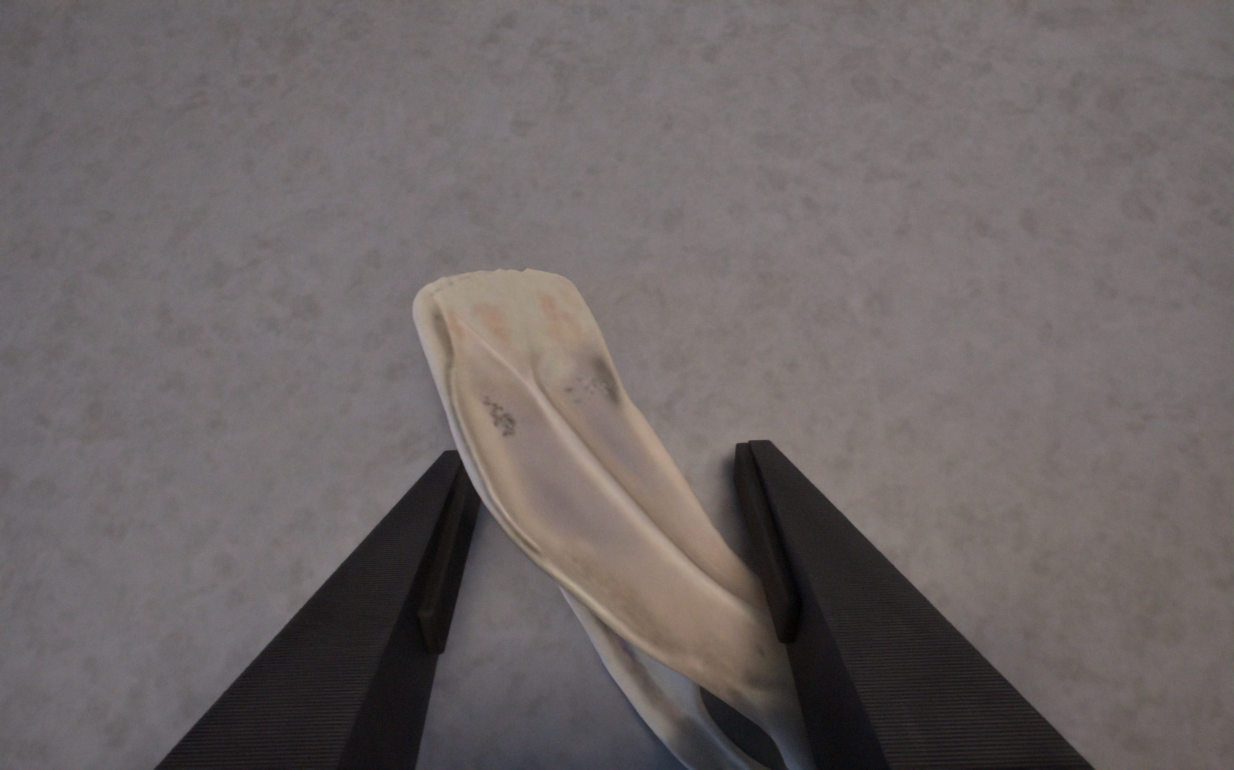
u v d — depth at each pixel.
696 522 0.100
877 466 0.109
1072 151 0.123
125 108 0.133
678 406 0.113
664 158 0.126
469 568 0.107
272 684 0.060
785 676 0.083
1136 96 0.126
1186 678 0.099
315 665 0.062
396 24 0.136
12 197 0.128
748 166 0.125
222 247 0.124
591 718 0.101
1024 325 0.115
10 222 0.127
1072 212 0.120
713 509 0.108
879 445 0.110
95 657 0.105
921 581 0.104
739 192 0.123
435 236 0.123
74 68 0.136
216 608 0.107
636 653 0.097
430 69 0.133
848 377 0.113
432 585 0.078
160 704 0.103
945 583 0.104
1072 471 0.108
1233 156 0.122
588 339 0.113
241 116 0.131
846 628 0.064
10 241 0.126
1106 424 0.110
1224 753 0.097
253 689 0.060
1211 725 0.098
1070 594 0.103
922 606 0.067
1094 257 0.118
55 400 0.117
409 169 0.127
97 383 0.118
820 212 0.122
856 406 0.112
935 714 0.055
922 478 0.108
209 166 0.129
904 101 0.127
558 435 0.097
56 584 0.109
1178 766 0.096
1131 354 0.113
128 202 0.127
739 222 0.122
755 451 0.098
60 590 0.108
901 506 0.107
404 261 0.122
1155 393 0.111
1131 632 0.101
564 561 0.086
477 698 0.102
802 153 0.125
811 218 0.121
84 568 0.109
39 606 0.108
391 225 0.124
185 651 0.105
